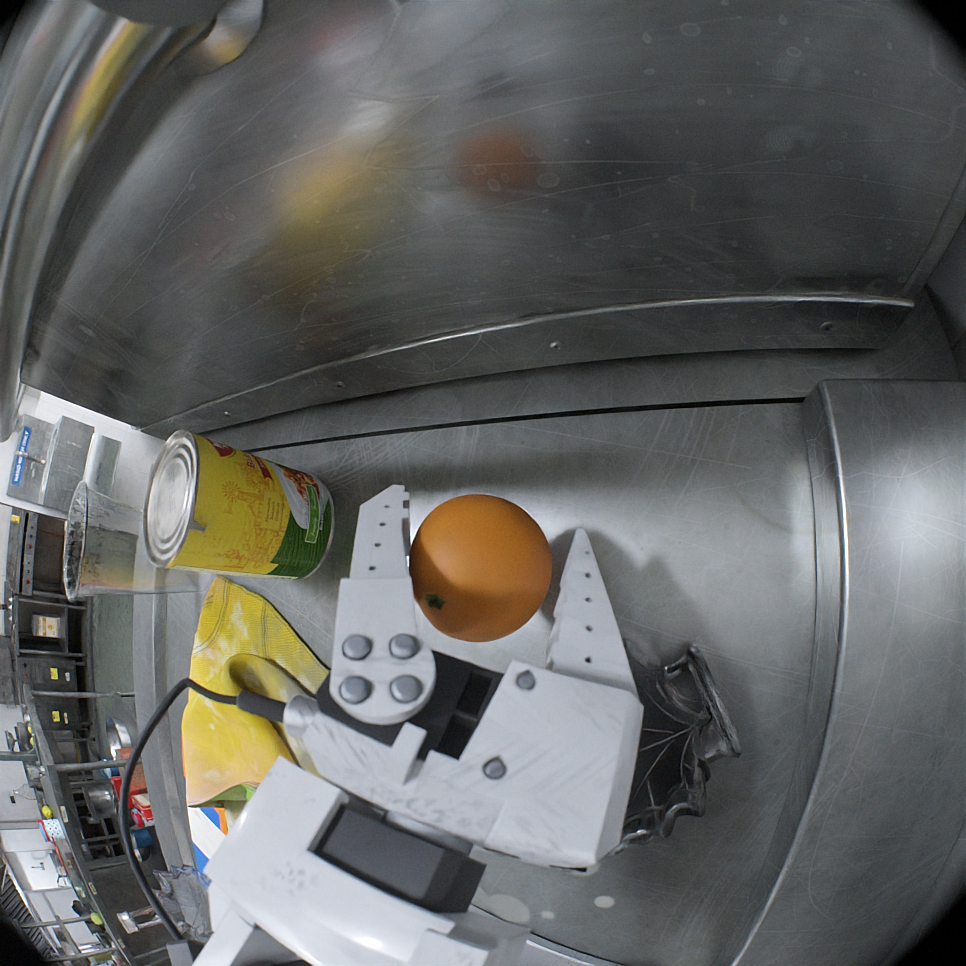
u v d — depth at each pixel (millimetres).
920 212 54
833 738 88
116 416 312
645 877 119
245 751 214
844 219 76
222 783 202
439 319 176
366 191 104
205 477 168
